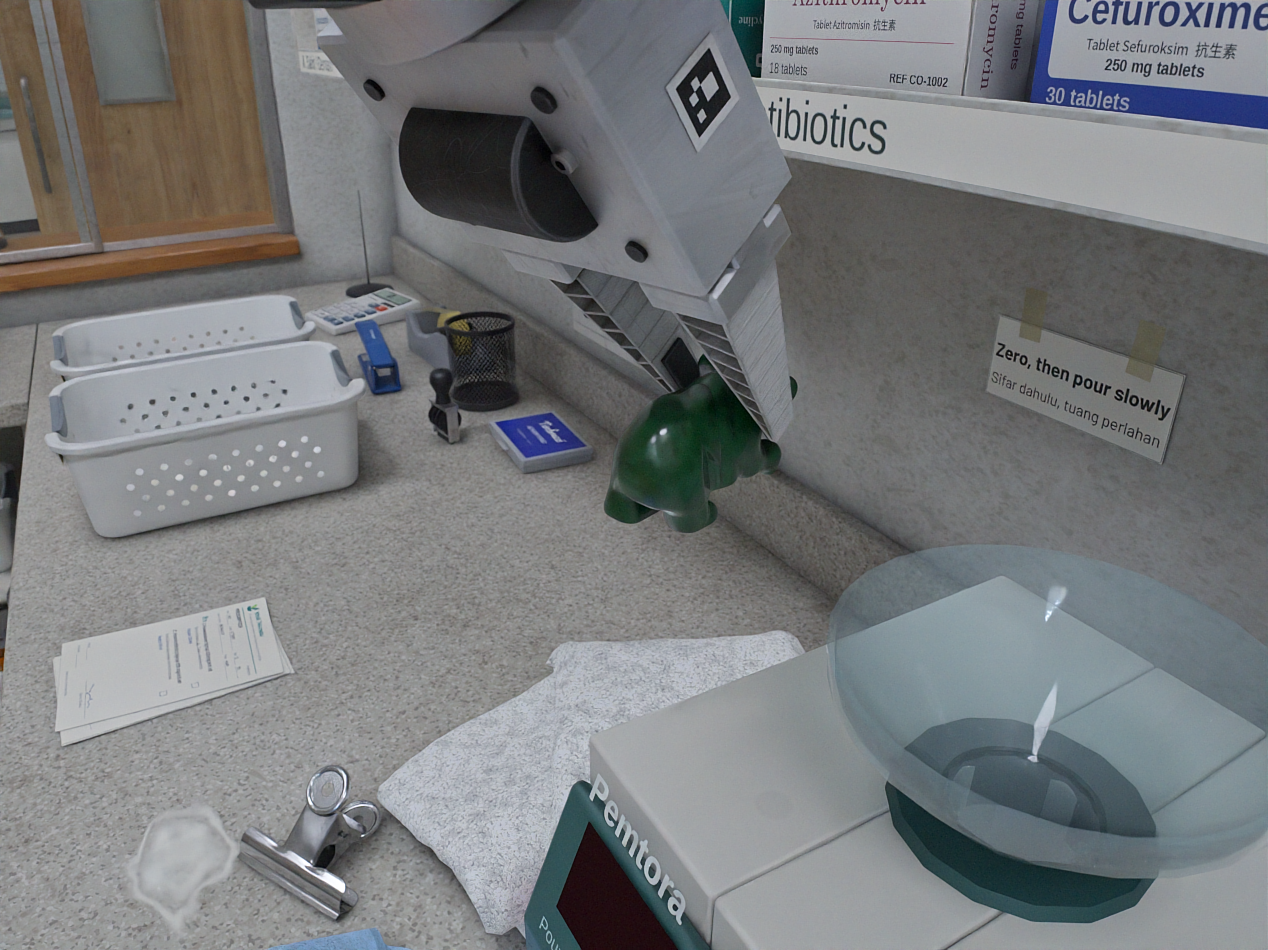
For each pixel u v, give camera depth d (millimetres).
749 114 214
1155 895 241
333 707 608
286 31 1426
